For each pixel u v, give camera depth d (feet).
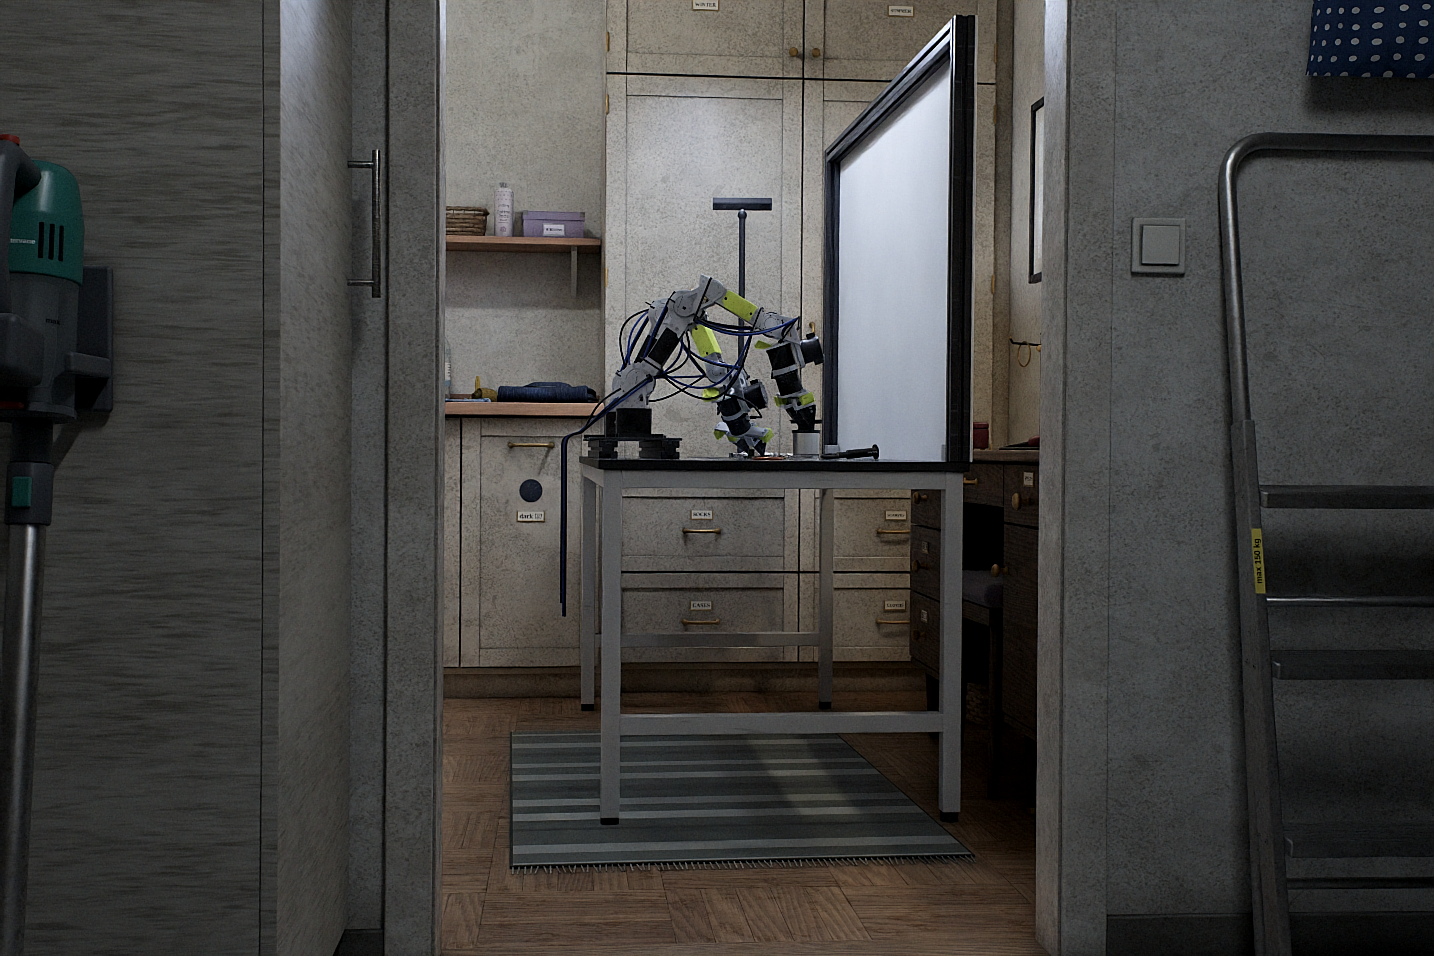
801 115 16.003
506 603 15.566
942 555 10.620
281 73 5.497
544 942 7.965
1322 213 7.795
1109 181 7.642
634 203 15.883
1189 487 7.755
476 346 17.560
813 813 10.725
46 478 5.127
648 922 8.308
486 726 14.082
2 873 4.948
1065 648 7.666
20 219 5.042
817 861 9.558
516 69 17.554
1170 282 7.731
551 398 15.538
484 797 11.236
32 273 5.037
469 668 15.592
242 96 5.463
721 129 15.951
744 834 10.127
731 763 12.402
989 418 16.227
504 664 15.554
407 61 7.331
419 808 7.387
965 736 13.776
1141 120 7.705
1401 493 7.347
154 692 5.466
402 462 7.356
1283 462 7.796
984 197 16.187
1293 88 7.771
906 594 16.196
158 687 5.467
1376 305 7.827
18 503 5.061
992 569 10.865
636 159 15.878
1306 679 7.178
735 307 11.798
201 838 5.488
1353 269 7.813
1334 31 7.510
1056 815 7.739
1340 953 7.812
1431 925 7.851
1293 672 7.164
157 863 5.476
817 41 16.006
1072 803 7.672
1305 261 7.791
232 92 5.459
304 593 6.026
